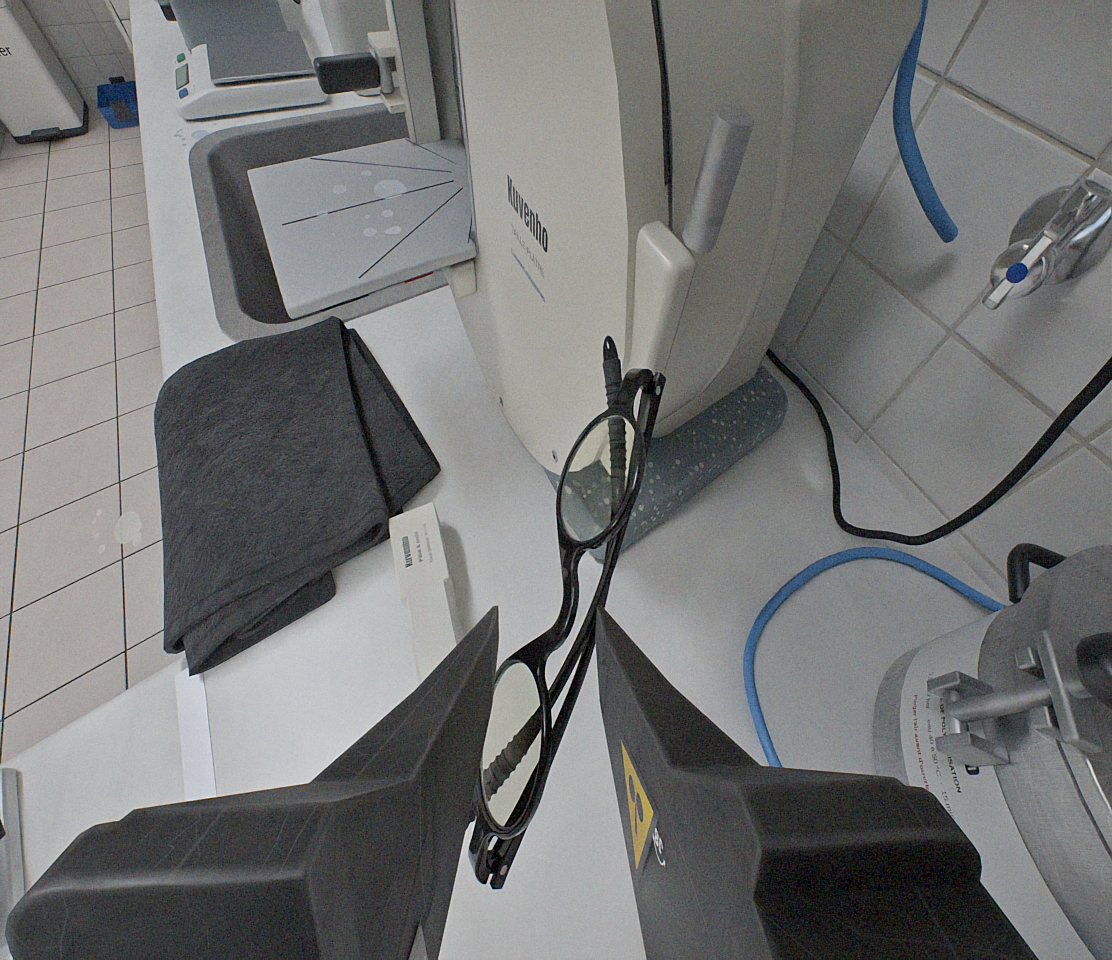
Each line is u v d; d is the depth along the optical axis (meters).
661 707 0.080
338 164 0.287
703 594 0.341
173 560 0.284
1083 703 0.171
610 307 0.159
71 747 0.247
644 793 0.077
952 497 0.379
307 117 0.629
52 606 1.081
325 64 0.282
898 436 0.403
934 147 0.313
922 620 0.353
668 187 0.142
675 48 0.127
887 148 0.338
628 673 0.090
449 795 0.079
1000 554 0.361
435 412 0.397
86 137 2.088
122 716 0.257
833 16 0.193
